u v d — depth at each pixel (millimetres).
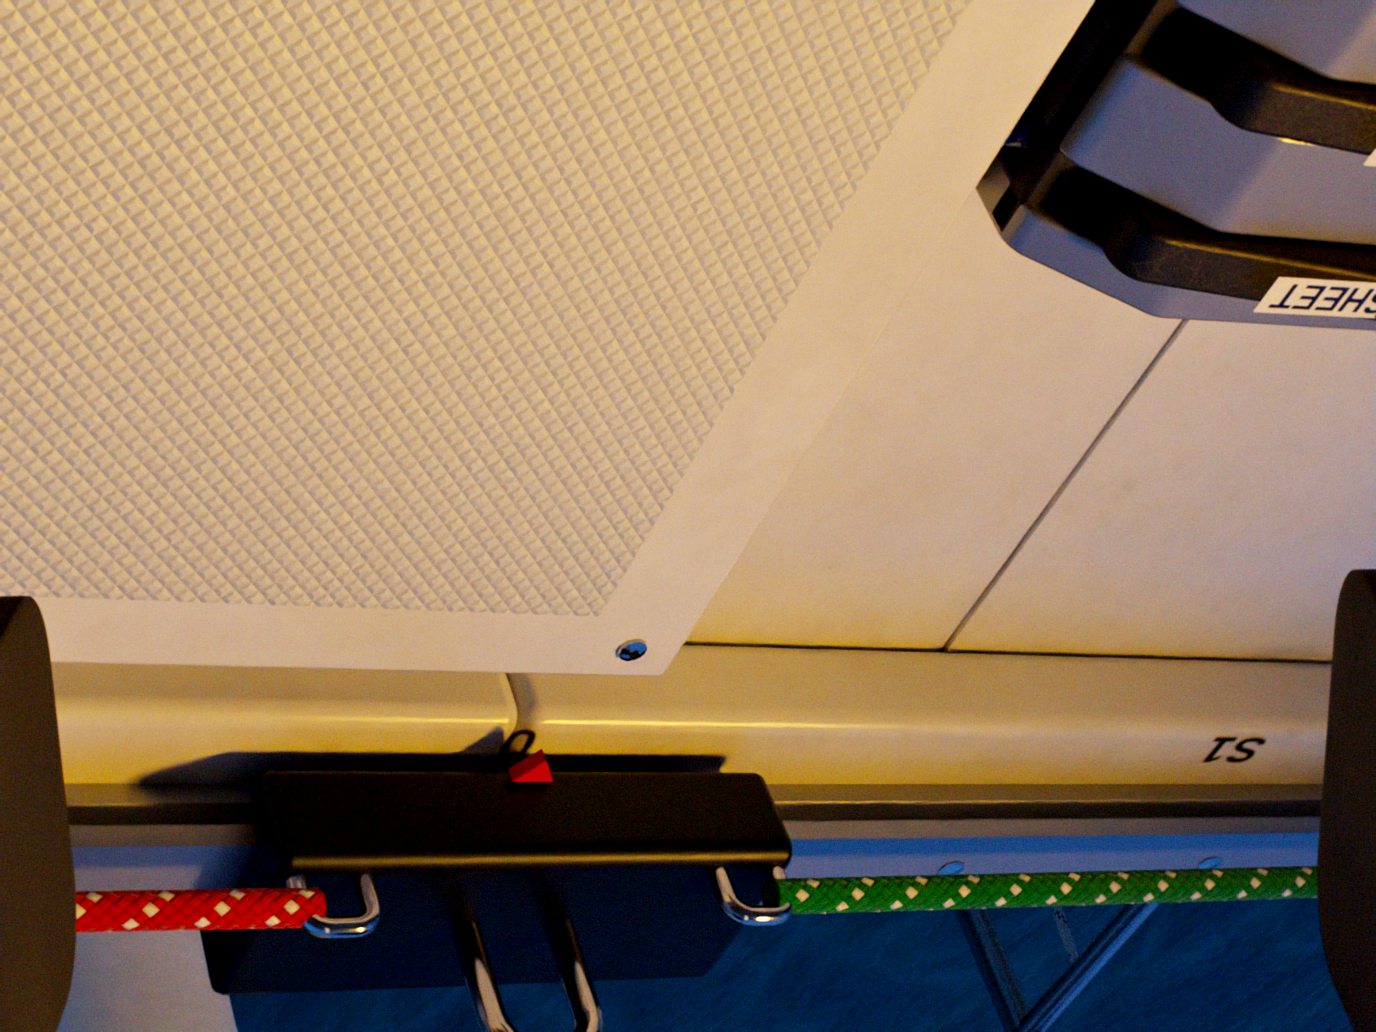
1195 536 824
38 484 582
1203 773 874
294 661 659
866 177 592
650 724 756
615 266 587
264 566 627
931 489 764
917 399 731
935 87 577
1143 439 777
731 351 620
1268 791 891
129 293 548
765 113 565
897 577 792
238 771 711
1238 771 880
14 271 534
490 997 714
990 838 816
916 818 821
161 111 515
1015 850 827
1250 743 869
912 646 822
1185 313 640
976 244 690
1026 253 630
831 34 554
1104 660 855
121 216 532
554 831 723
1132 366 749
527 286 583
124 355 561
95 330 553
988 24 567
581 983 730
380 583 645
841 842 790
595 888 735
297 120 527
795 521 756
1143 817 864
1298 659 900
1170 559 829
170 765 700
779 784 799
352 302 570
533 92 541
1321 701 887
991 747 820
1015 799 837
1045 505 788
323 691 710
